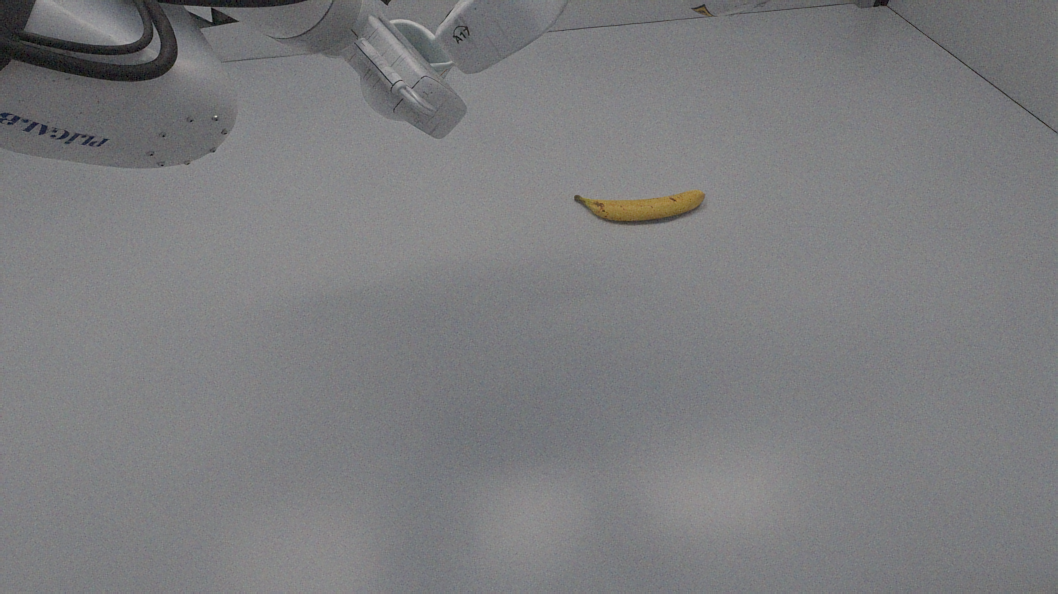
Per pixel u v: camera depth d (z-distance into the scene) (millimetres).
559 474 558
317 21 363
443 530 526
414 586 495
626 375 632
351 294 729
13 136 247
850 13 1222
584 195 844
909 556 497
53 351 684
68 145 264
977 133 912
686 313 687
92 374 660
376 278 746
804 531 514
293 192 875
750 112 978
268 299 728
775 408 597
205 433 603
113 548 526
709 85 1043
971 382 610
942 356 633
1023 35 941
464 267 753
